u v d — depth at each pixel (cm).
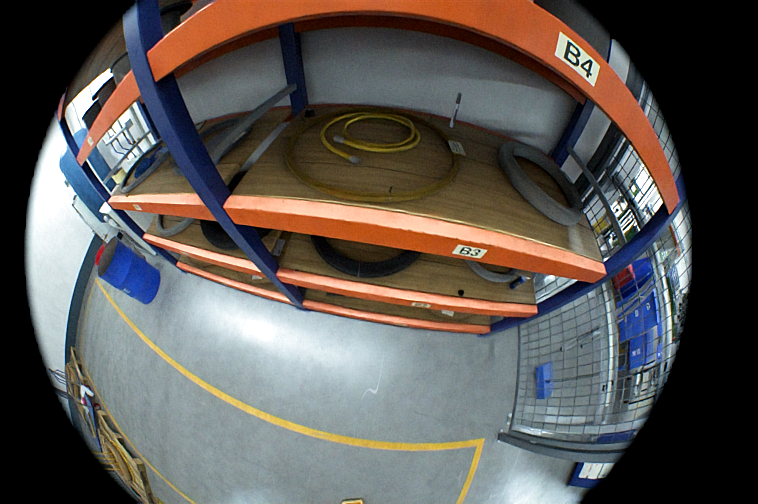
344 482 67.8
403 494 60.7
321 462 75.6
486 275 72.5
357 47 50.2
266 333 116.6
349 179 44.5
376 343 114.7
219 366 102.7
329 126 58.6
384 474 70.9
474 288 72.7
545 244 36.2
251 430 82.9
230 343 111.5
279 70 59.8
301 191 42.9
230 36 10.9
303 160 48.9
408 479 67.5
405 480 67.2
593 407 56.2
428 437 83.0
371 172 45.8
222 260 79.7
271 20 10.2
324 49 51.7
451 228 37.8
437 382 100.9
